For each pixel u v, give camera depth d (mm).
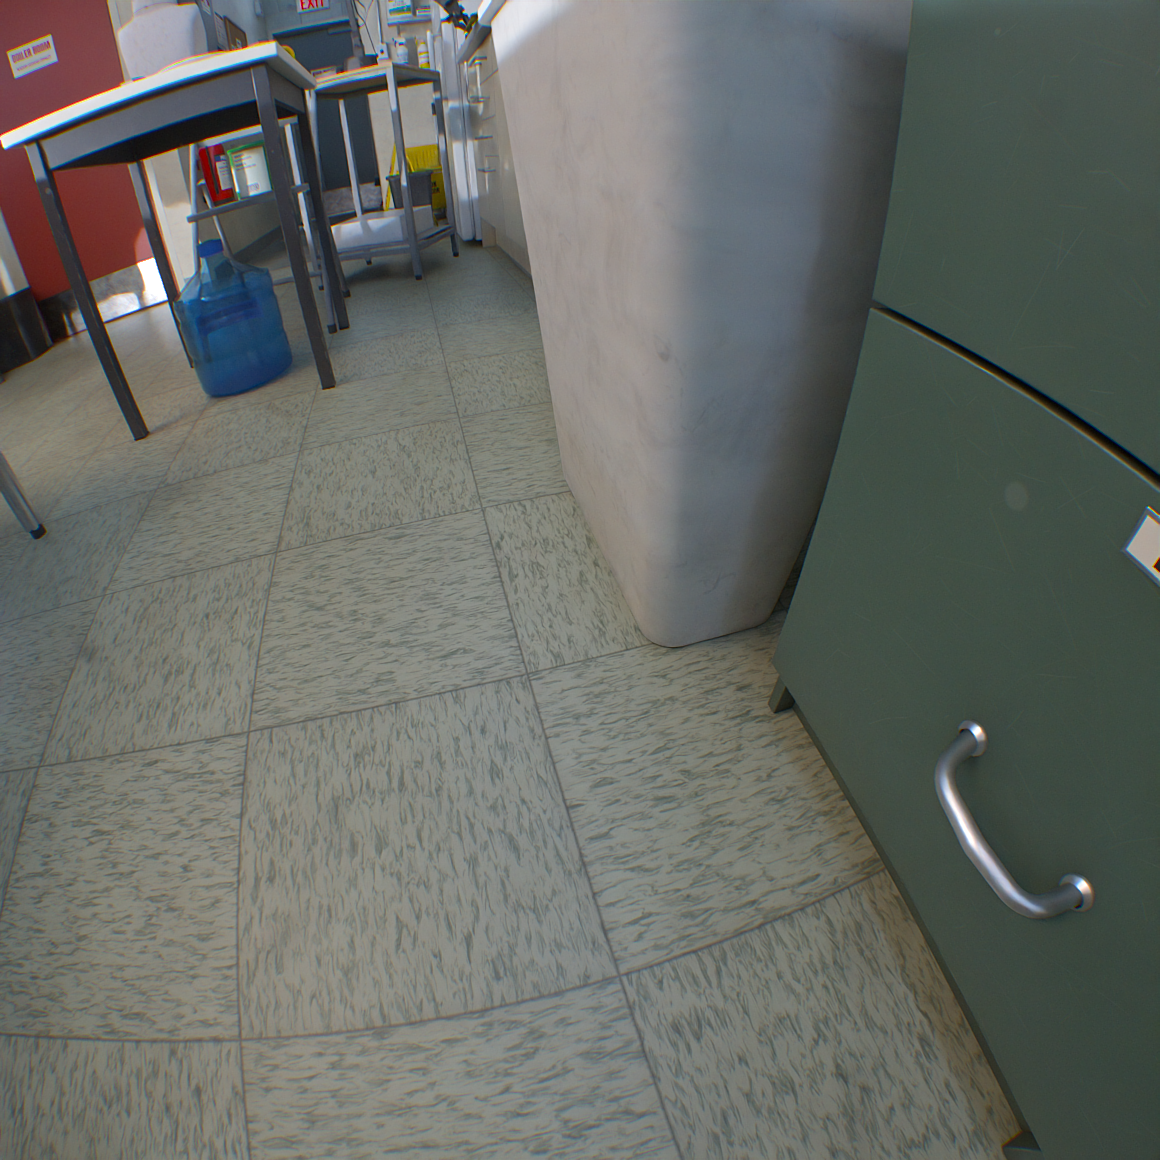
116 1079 262
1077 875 180
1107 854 166
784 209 278
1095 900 170
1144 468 145
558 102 348
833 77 220
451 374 1169
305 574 702
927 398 243
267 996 336
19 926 338
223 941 365
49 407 1417
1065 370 163
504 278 1837
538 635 612
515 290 1694
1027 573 206
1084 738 181
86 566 744
